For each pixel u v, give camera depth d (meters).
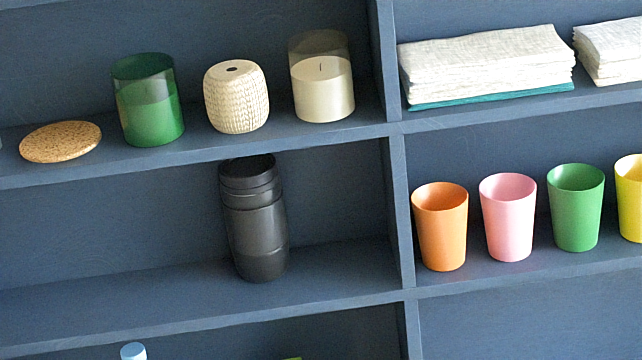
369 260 1.524
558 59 1.338
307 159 1.509
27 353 1.449
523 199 1.432
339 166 1.518
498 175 1.492
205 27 1.406
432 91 1.351
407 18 1.426
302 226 1.558
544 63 1.345
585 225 1.463
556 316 1.674
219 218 1.539
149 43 1.409
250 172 1.438
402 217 1.407
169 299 1.494
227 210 1.456
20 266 1.546
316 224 1.558
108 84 1.430
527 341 1.691
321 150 1.504
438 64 1.348
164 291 1.512
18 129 1.434
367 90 1.425
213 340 1.636
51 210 1.509
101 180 1.494
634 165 1.503
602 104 1.356
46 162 1.343
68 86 1.427
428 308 1.645
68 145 1.365
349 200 1.545
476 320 1.663
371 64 1.451
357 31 1.428
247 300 1.473
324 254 1.549
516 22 1.443
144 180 1.501
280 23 1.413
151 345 1.629
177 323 1.449
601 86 1.365
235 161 1.465
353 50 1.440
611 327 1.693
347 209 1.552
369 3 1.362
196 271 1.546
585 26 1.424
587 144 1.538
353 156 1.513
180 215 1.531
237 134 1.356
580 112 1.514
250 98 1.333
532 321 1.674
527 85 1.353
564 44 1.362
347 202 1.546
